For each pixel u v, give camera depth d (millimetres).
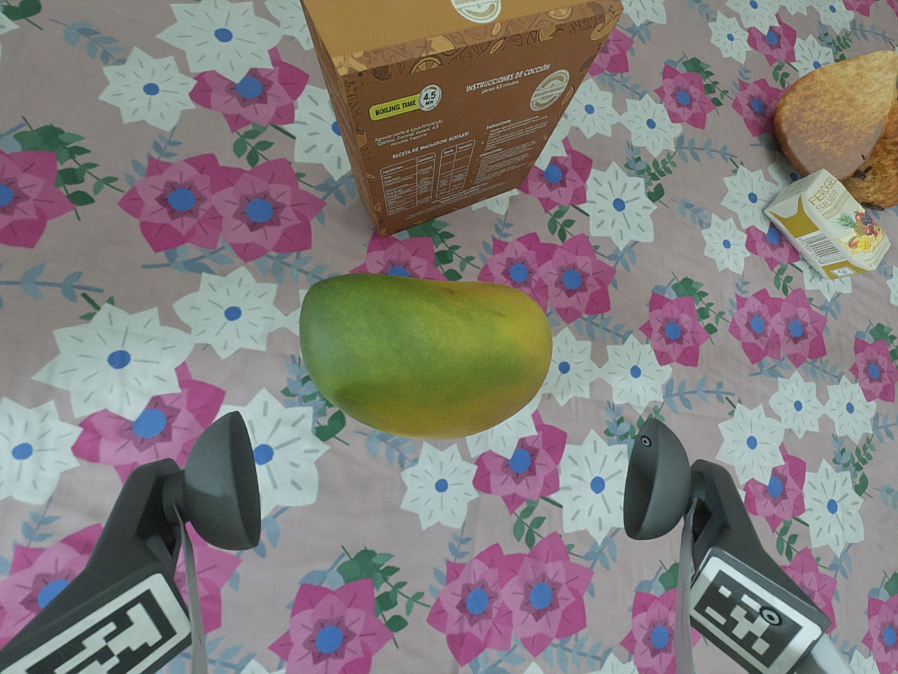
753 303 290
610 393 248
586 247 261
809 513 273
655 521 84
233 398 195
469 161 185
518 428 230
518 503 223
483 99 142
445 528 211
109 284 190
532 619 215
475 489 218
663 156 290
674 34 312
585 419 241
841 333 307
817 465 281
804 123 292
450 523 212
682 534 86
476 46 115
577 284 255
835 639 262
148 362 189
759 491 265
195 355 194
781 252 305
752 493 264
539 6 122
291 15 234
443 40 111
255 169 215
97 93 201
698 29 320
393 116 127
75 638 51
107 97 202
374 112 121
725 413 268
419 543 206
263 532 190
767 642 64
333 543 196
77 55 202
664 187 286
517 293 162
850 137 281
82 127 197
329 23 103
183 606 62
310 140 225
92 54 203
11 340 177
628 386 252
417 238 232
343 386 115
